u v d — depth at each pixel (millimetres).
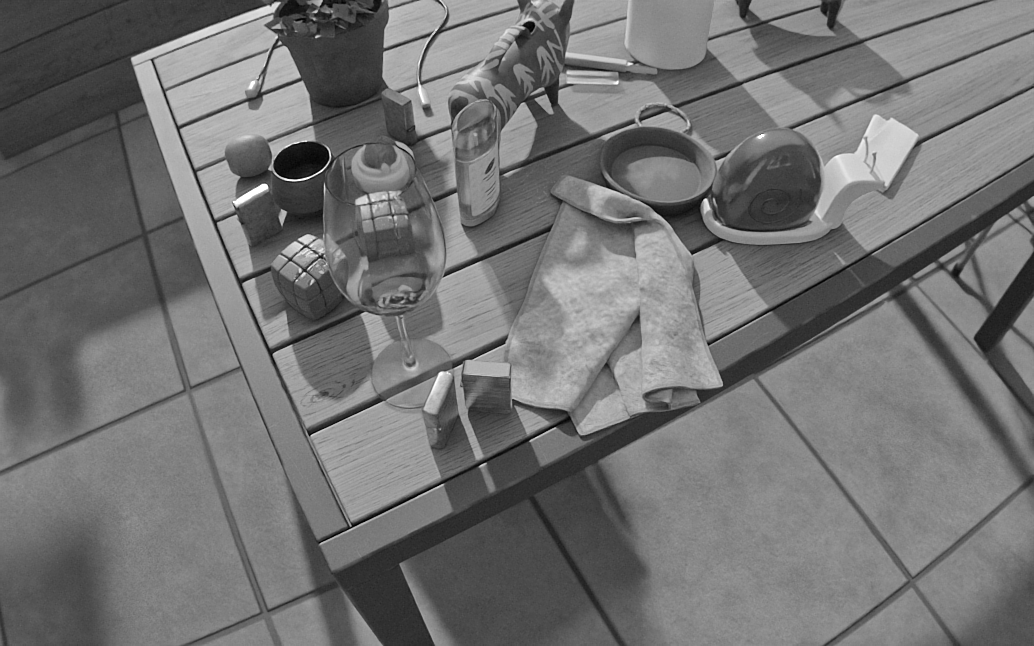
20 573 1270
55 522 1335
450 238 735
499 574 1265
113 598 1246
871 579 1207
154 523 1335
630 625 1197
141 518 1341
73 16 1820
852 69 889
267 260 728
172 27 1999
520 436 605
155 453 1424
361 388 638
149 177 1910
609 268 696
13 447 1436
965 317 1530
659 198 744
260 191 705
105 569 1279
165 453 1423
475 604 1235
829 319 687
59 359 1569
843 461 1350
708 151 759
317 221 756
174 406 1487
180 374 1534
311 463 598
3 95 1869
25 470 1404
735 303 674
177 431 1452
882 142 789
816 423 1402
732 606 1203
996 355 1466
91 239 1787
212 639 1206
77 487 1380
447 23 964
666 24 836
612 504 1330
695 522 1299
